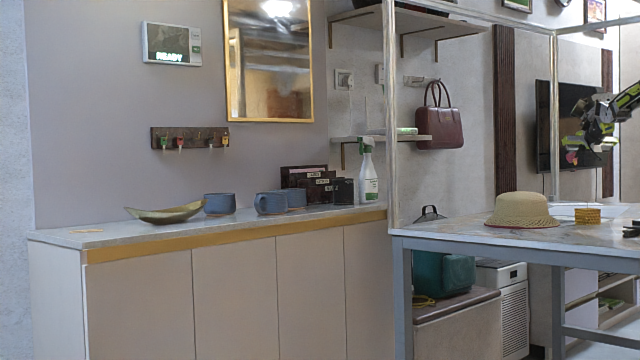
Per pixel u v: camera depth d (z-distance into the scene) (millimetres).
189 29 2075
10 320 1738
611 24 2794
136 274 1588
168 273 1652
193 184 2120
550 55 3005
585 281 3347
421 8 2706
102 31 1889
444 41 3155
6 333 1731
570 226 2079
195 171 2125
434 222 2305
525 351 3195
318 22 2516
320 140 2534
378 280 2246
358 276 2171
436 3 2320
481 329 2776
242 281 1822
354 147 2703
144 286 1604
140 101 1980
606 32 4506
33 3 1749
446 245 2017
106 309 1534
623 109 1994
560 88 3853
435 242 2047
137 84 1972
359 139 2285
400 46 2910
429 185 3085
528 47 3711
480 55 3389
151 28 1978
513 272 3100
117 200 1931
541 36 3821
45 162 1778
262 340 1878
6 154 1724
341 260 2111
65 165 1818
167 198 2052
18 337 1753
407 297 2170
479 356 2768
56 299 1630
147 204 2002
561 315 3017
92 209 1876
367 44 2751
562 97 3874
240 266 1816
